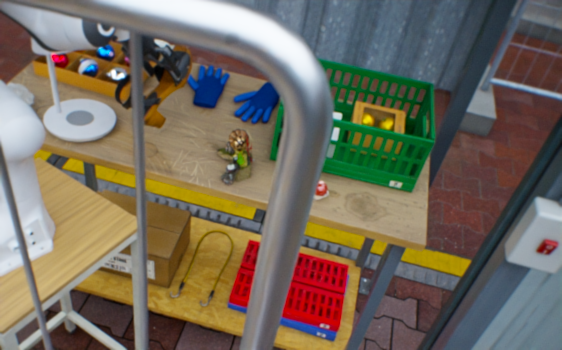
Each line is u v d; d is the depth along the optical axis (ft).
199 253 7.103
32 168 3.820
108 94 5.385
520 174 10.209
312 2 5.435
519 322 4.766
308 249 7.392
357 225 4.550
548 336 4.704
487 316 3.395
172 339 6.855
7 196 1.173
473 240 8.801
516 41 14.306
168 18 0.777
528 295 4.463
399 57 5.589
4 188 1.159
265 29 0.763
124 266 6.544
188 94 5.596
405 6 5.197
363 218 4.619
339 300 6.606
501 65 13.230
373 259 8.101
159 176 4.709
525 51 13.955
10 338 3.795
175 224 6.638
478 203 9.469
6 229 3.910
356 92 5.419
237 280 6.562
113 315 6.994
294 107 0.822
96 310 7.016
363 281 7.883
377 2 5.282
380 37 5.453
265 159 5.015
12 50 11.024
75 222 4.428
